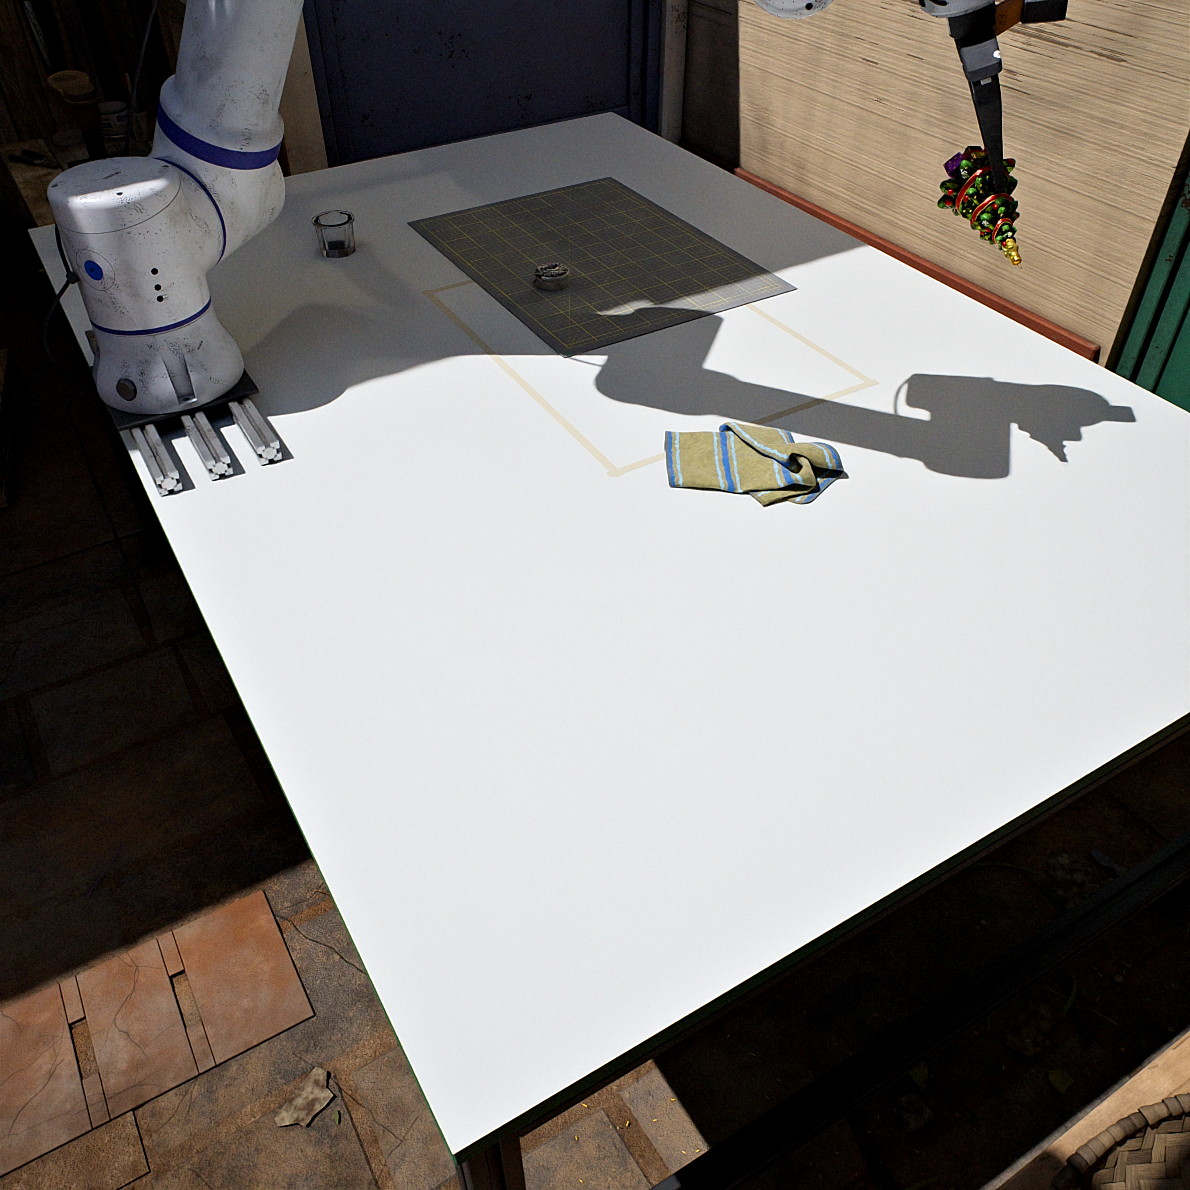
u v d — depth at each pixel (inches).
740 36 103.29
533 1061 30.79
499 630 44.59
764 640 44.00
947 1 40.37
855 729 40.30
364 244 74.55
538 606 45.70
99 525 99.87
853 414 57.16
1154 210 73.49
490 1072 30.56
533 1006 32.06
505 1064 30.73
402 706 41.37
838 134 96.75
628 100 113.10
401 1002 32.19
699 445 54.24
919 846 36.29
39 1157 57.48
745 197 80.56
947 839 36.49
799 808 37.54
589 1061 30.78
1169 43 68.56
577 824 37.10
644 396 58.73
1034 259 83.41
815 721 40.62
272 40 49.56
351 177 84.43
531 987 32.53
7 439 108.01
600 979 32.71
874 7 88.07
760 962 33.09
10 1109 59.26
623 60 110.21
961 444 54.90
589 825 37.06
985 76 40.95
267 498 51.80
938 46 84.02
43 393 118.27
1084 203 77.93
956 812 37.34
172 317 52.94
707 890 35.06
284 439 55.75
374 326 65.23
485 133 106.80
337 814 37.50
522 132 92.25
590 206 79.19
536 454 54.50
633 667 42.88
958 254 89.76
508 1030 31.50
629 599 46.00
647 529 49.70
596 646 43.82
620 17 107.25
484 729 40.45
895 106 89.91
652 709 41.15
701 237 74.74
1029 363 61.20
